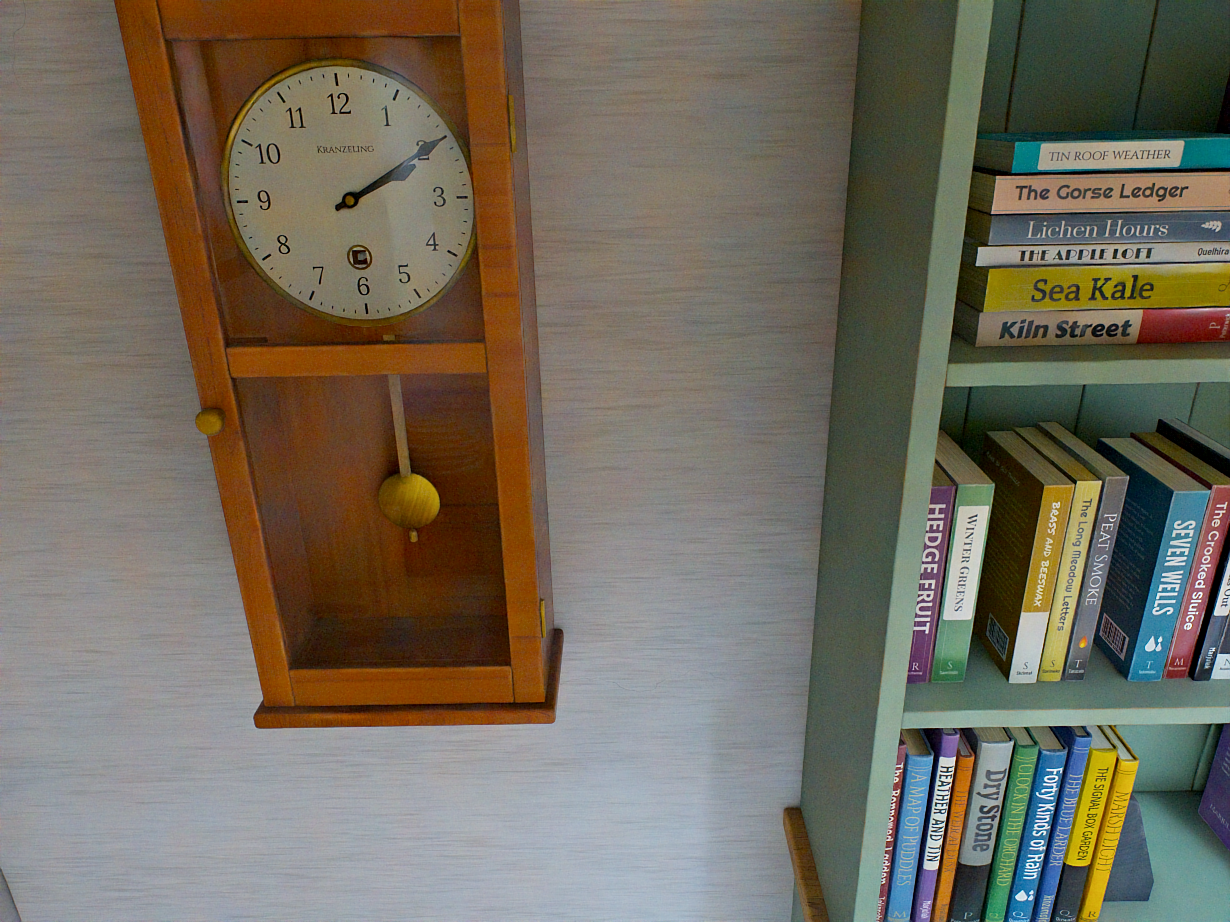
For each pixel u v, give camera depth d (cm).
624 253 81.4
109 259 81.5
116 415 87.4
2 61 75.0
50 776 105.0
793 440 88.6
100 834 108.5
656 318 83.7
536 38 74.4
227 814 107.4
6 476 89.9
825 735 91.6
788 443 88.7
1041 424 79.8
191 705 101.0
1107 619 79.0
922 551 66.6
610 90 75.9
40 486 90.4
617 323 83.9
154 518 91.8
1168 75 74.6
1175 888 91.8
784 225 80.4
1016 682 76.0
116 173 78.6
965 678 76.8
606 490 90.7
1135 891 89.8
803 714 101.6
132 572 94.3
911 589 67.8
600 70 75.3
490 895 112.5
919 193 59.7
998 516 77.5
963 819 82.2
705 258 81.5
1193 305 63.8
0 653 98.3
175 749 103.5
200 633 97.3
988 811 81.5
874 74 69.8
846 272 79.6
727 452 89.1
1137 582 74.3
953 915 87.0
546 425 87.9
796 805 106.8
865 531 74.8
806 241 81.0
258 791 106.0
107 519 91.8
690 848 109.5
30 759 104.0
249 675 99.4
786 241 81.0
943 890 85.5
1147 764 103.1
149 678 99.6
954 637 74.6
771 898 112.8
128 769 104.7
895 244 65.2
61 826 108.0
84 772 104.8
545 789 105.8
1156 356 61.9
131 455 89.1
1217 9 72.7
